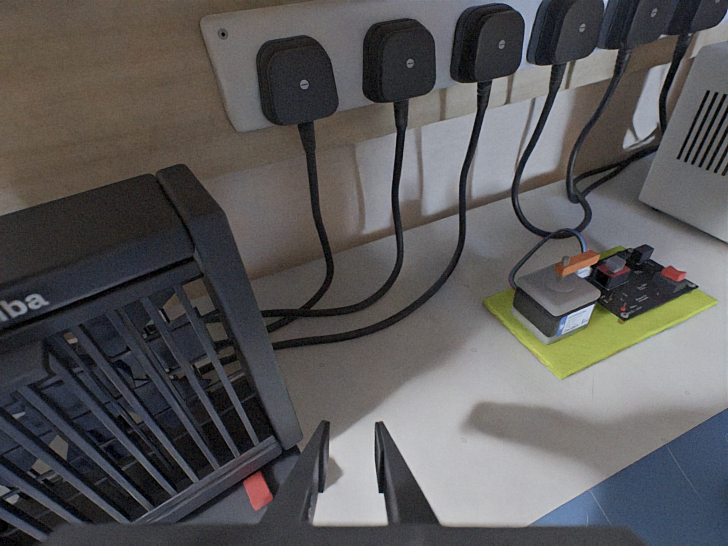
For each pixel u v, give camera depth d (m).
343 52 0.263
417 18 0.270
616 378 0.283
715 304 0.320
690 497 0.221
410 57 0.256
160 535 0.061
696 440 0.244
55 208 0.149
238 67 0.244
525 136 0.471
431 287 0.362
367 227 0.452
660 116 0.476
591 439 0.251
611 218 0.434
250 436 0.210
